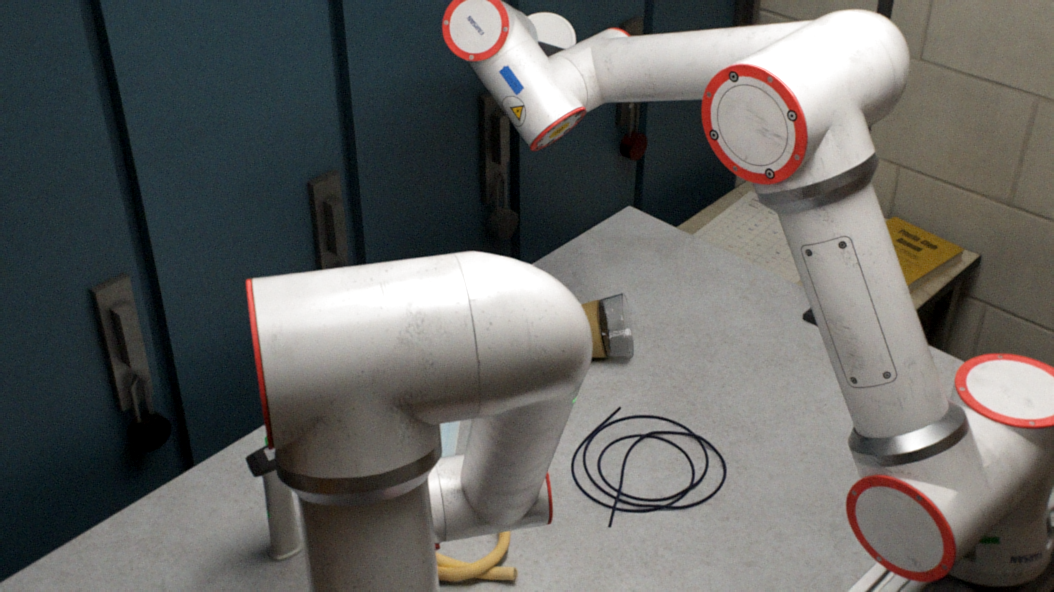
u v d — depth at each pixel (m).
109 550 1.613
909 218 2.484
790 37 1.291
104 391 1.689
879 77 1.291
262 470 1.417
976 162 2.344
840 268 1.295
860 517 1.391
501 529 1.303
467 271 0.920
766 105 1.245
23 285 1.541
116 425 1.726
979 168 2.345
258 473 1.423
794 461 1.727
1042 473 1.425
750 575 1.575
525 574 1.576
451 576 1.550
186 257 1.699
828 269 1.300
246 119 1.682
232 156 1.689
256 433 1.773
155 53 1.546
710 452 1.740
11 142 1.459
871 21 1.313
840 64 1.264
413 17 1.829
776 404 1.816
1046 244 2.326
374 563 0.939
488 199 2.092
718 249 2.111
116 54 1.510
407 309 0.898
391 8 1.792
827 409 1.808
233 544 1.617
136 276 1.653
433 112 1.935
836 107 1.253
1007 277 2.404
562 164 2.225
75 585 1.571
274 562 1.594
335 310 0.892
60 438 1.669
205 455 1.868
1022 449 1.396
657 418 1.790
